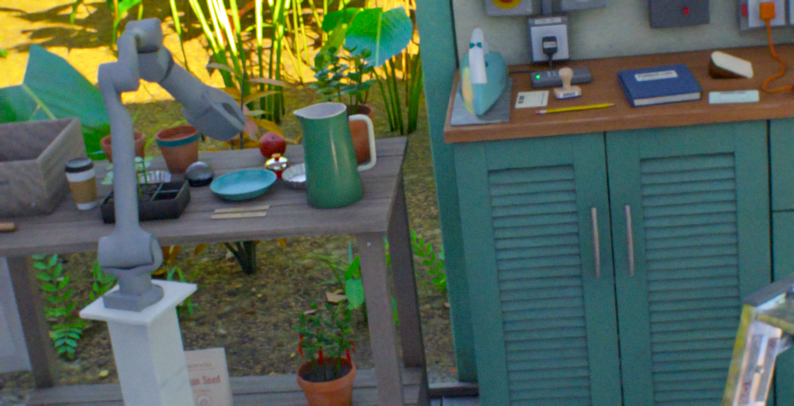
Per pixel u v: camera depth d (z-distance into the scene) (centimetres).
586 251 329.4
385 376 319.0
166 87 319.2
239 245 529.9
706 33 351.9
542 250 331.0
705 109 313.4
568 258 331.2
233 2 646.5
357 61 327.3
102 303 295.4
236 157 350.4
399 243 353.1
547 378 343.5
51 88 503.1
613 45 355.2
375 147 345.4
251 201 321.8
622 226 326.3
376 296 312.1
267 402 356.6
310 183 313.0
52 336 500.1
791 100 312.4
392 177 325.5
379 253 308.3
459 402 390.0
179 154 341.5
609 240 327.9
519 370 343.4
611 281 331.5
